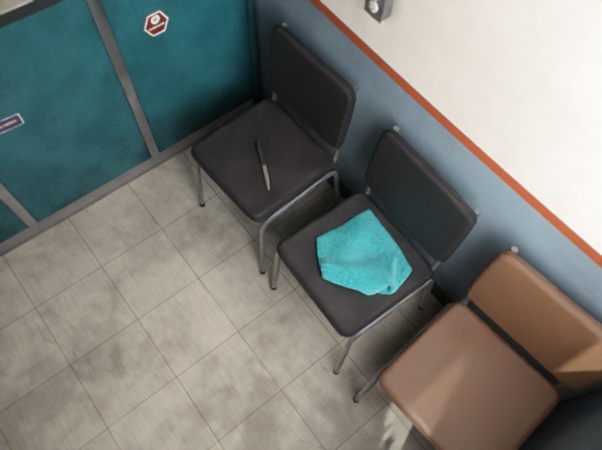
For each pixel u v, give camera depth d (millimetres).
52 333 2241
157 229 2459
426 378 1730
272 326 2274
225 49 2295
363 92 1890
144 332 2250
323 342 2249
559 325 1542
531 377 1741
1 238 2282
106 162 2337
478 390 1720
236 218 2494
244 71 2482
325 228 1955
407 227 1873
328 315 1820
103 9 1793
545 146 1355
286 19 2048
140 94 2170
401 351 1784
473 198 1716
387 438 2093
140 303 2304
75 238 2430
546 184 1426
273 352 2226
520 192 1523
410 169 1716
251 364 2202
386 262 1877
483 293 1708
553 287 1511
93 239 2430
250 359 2211
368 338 2262
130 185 2556
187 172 2596
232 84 2494
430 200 1705
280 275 2375
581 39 1123
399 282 1857
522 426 1676
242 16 2219
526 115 1348
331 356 2225
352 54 1815
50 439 2067
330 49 1910
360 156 2177
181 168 2605
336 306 1826
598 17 1072
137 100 2172
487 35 1307
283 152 2096
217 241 2440
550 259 1585
